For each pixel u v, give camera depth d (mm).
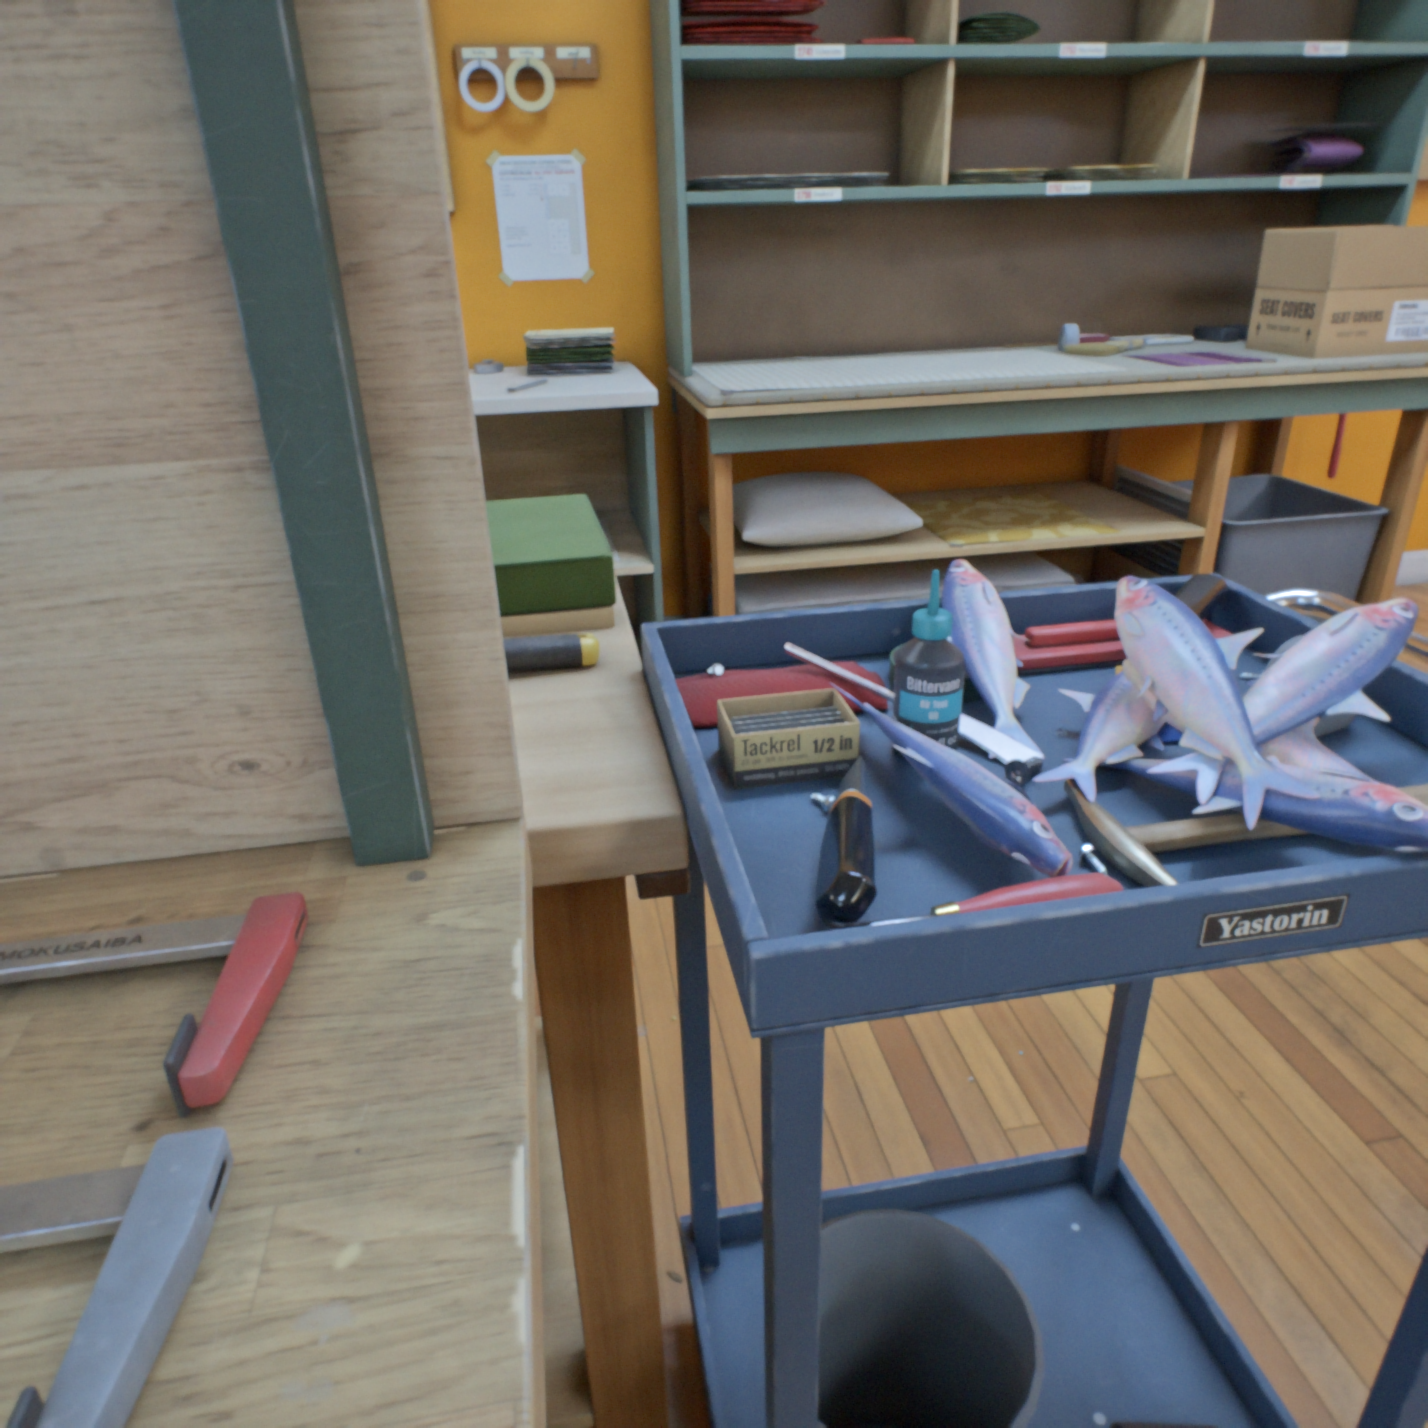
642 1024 1661
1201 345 2791
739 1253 1171
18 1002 461
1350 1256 1256
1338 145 2624
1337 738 732
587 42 2451
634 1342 925
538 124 2503
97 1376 283
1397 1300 1203
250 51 397
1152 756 716
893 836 631
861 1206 1198
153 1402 299
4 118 418
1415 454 2624
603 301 2696
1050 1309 1099
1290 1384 1120
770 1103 520
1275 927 511
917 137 2537
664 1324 1202
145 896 534
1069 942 491
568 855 654
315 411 455
